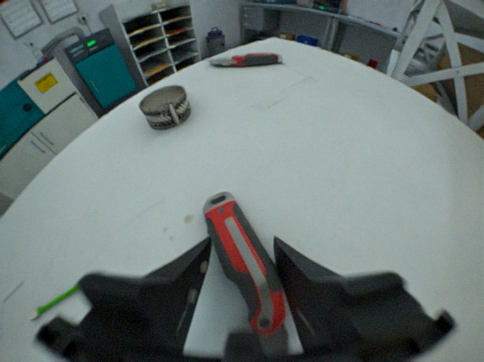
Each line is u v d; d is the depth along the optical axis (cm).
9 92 50.2
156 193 15.4
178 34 179.9
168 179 16.2
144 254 12.4
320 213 14.1
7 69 61.4
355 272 11.3
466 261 10.0
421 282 10.0
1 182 65.7
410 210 13.8
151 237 13.2
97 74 109.1
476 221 12.1
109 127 21.6
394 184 15.5
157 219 14.0
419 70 61.0
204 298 10.8
